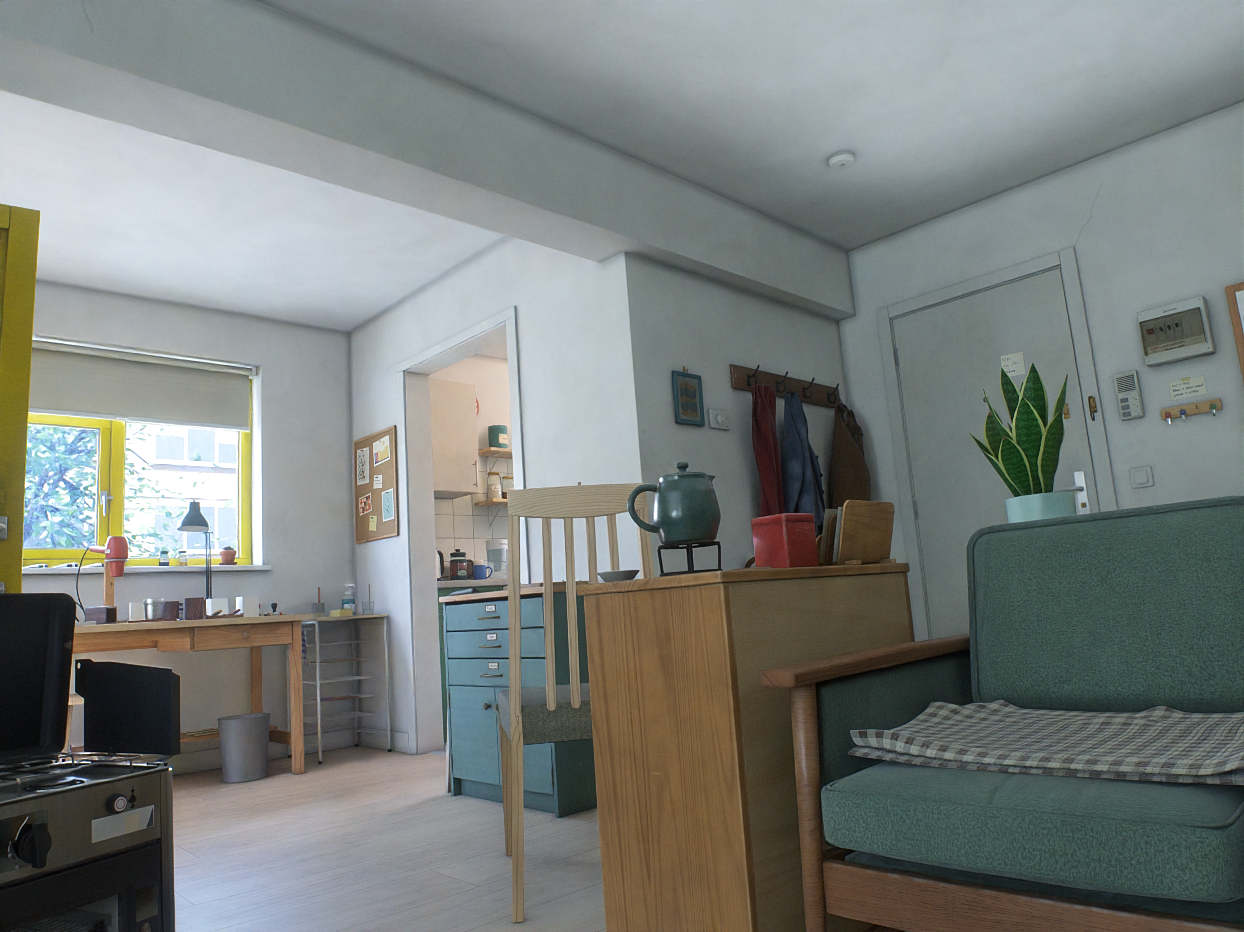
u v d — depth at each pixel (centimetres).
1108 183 362.1
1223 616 135.2
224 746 389.5
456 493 532.6
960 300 408.9
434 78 279.4
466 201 294.8
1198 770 99.0
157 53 216.3
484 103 293.0
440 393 526.2
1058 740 123.6
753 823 135.0
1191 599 139.1
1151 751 110.1
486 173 288.5
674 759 144.5
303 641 428.4
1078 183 371.3
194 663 431.6
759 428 378.6
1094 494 360.0
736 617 140.4
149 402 444.7
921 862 114.8
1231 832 88.5
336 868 240.1
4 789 139.6
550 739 203.9
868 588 170.3
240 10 234.6
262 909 207.2
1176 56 294.1
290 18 245.3
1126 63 297.4
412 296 471.2
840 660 138.4
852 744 139.0
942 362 414.0
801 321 432.2
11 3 193.2
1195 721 127.5
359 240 398.7
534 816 288.5
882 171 368.8
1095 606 151.0
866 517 175.2
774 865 136.9
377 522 482.5
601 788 157.1
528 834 265.3
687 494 156.7
